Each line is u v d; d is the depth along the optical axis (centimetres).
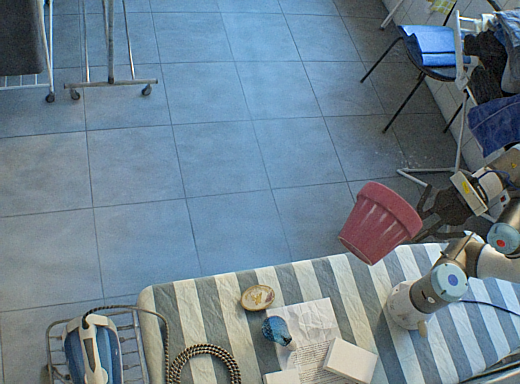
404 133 272.8
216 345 108.3
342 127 262.9
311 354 112.5
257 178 233.7
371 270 127.3
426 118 283.7
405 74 298.5
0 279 181.6
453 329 124.8
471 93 194.6
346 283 123.7
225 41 273.1
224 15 283.7
